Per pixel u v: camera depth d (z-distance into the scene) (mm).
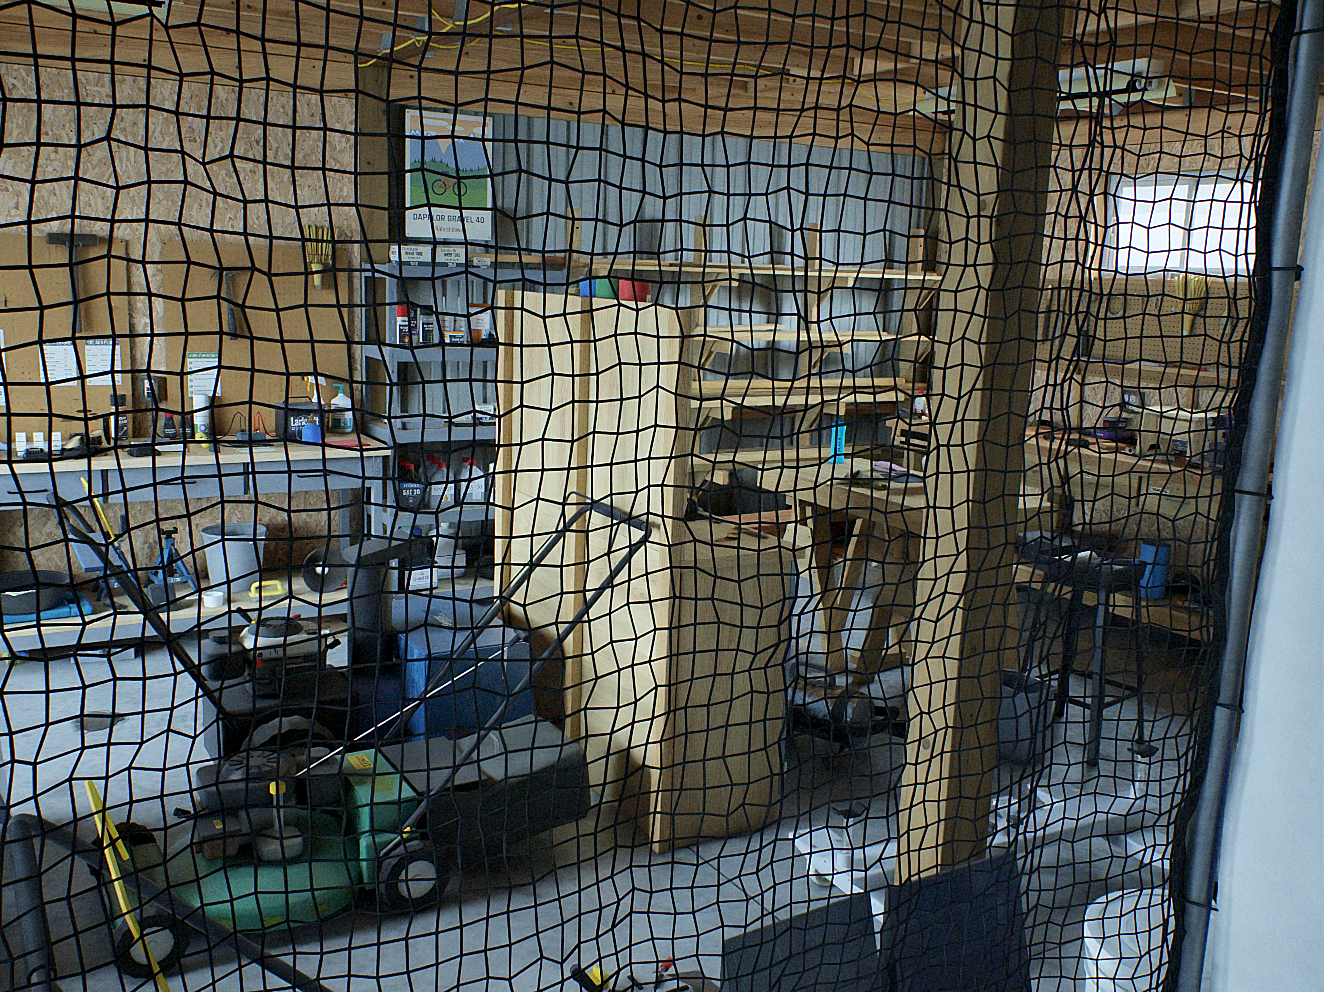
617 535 3795
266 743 3634
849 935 1635
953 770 2597
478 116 6042
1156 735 4728
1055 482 6200
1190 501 5536
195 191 5421
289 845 3146
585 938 3163
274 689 3797
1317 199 1295
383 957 3044
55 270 5173
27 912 772
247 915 3016
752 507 7499
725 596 3594
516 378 4375
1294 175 1309
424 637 3970
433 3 4494
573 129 6444
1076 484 6086
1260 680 1379
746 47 5209
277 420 5579
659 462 3545
